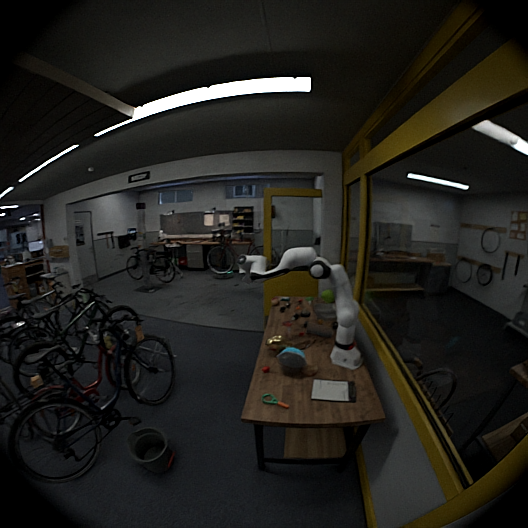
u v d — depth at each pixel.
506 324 2.020
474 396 1.185
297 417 0.778
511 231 2.255
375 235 4.305
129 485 0.649
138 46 0.450
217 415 1.475
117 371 1.179
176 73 0.708
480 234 3.193
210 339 2.730
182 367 2.082
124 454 0.874
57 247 2.970
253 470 0.968
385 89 0.801
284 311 1.933
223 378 1.980
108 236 5.276
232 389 1.826
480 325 2.394
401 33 0.382
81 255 4.220
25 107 0.316
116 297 3.875
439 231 4.065
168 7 0.305
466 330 2.371
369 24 0.388
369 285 4.146
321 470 0.946
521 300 1.967
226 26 0.452
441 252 4.161
